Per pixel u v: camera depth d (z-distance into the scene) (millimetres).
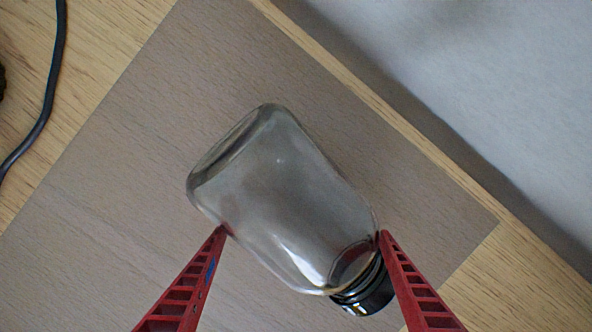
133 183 245
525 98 152
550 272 255
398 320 258
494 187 300
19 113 239
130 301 255
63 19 227
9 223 248
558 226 265
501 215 249
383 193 246
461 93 193
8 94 237
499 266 254
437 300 140
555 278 255
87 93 238
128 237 249
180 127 240
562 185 199
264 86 237
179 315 136
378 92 308
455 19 140
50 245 250
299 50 234
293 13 289
